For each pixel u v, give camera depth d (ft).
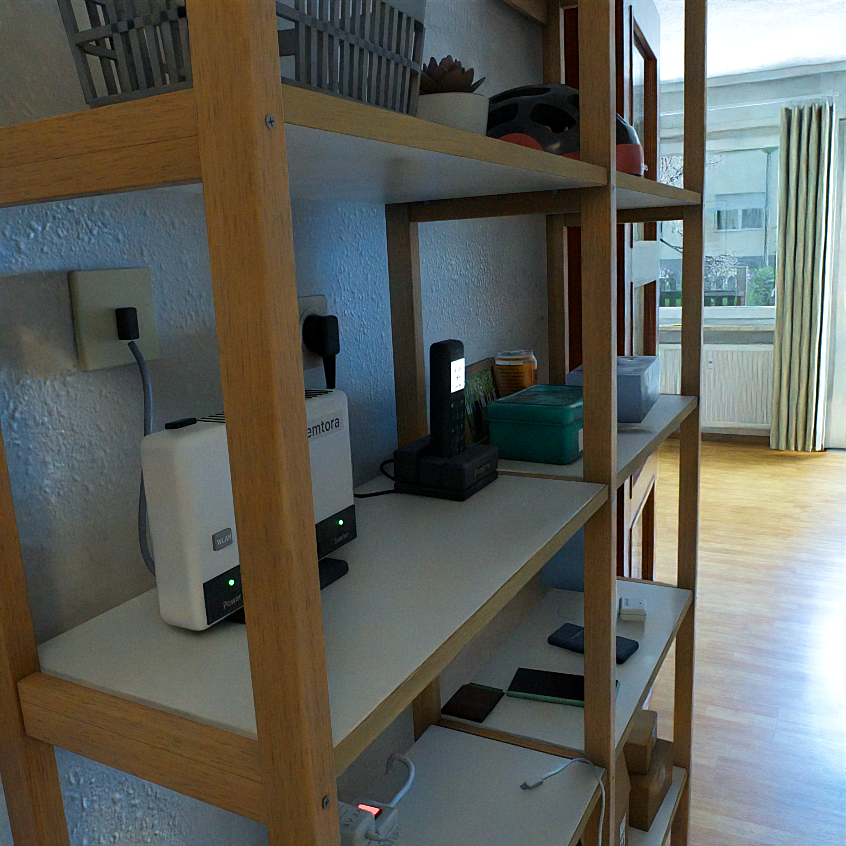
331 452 2.287
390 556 2.418
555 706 3.763
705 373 18.659
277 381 1.246
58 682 1.765
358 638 1.903
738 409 18.478
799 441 17.168
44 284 1.993
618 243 5.682
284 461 1.272
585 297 2.944
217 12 1.155
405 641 1.877
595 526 3.104
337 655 1.825
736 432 18.953
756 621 10.002
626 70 5.535
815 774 7.056
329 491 2.288
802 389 16.934
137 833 2.355
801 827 6.419
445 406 2.961
